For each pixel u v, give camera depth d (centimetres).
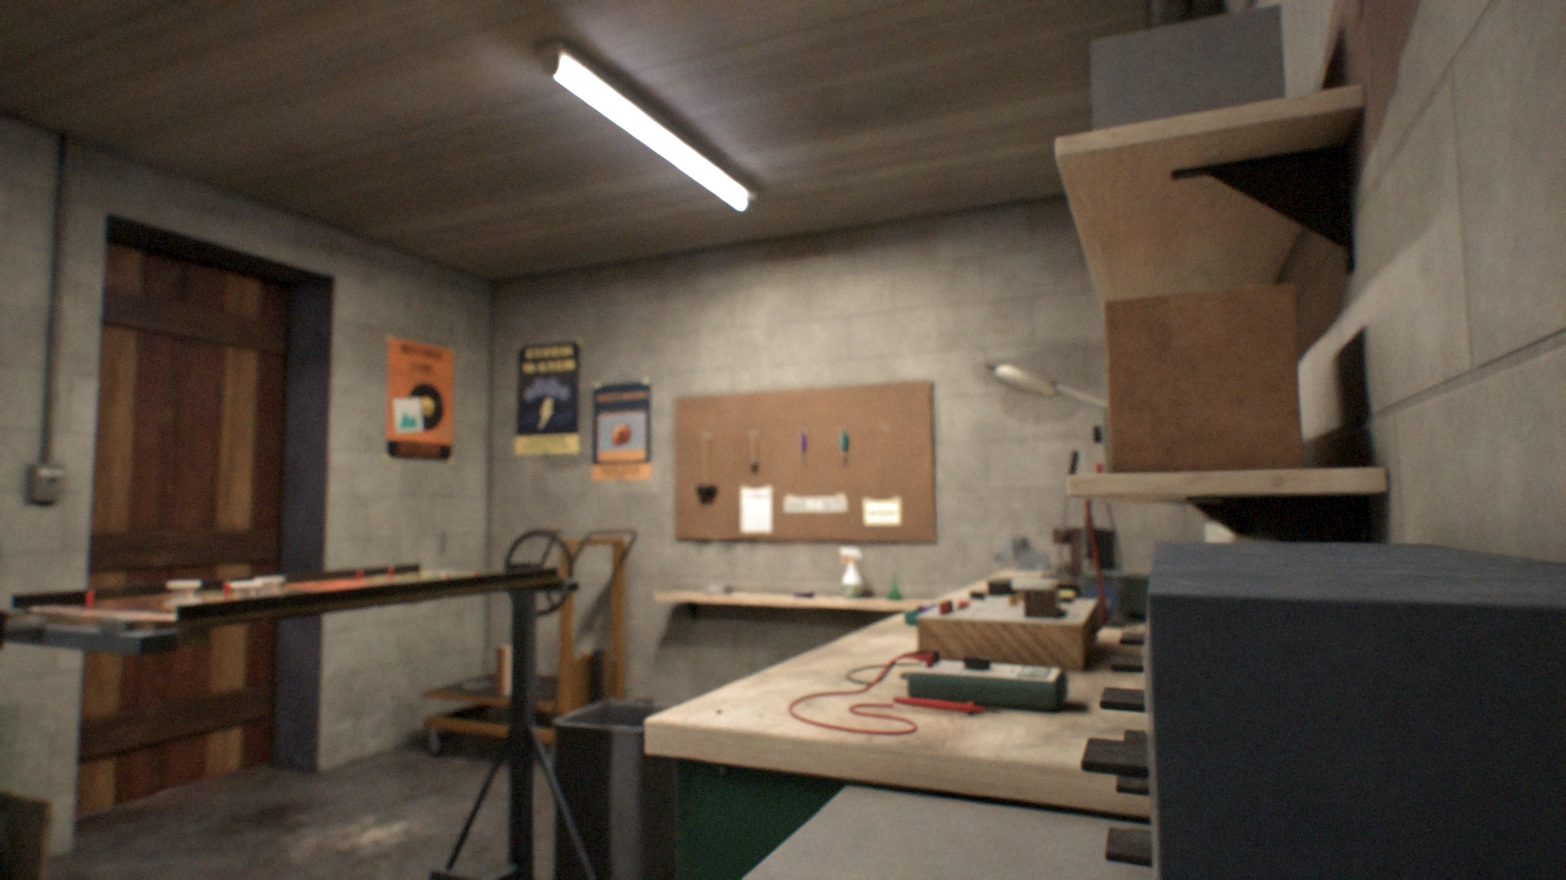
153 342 349.1
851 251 398.0
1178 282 138.2
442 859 281.4
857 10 226.0
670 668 422.0
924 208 375.5
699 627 417.0
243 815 324.1
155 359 349.6
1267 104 80.9
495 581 211.4
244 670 378.3
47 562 286.9
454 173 332.6
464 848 290.5
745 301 418.9
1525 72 45.2
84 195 301.1
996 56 249.6
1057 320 358.3
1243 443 82.6
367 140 302.5
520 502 466.9
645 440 436.6
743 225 396.0
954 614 135.4
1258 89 86.1
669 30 234.7
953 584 368.4
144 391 345.3
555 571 232.4
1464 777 25.6
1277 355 82.1
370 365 407.9
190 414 361.4
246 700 376.3
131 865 278.8
